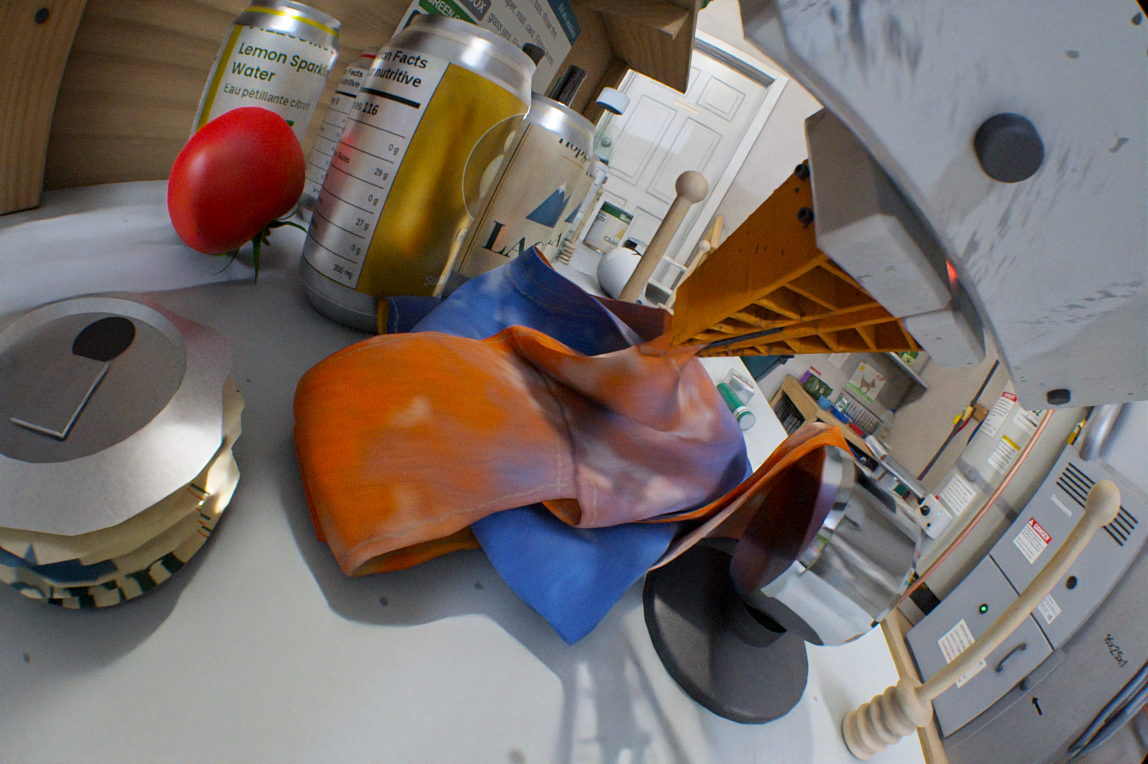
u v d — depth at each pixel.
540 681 0.071
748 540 0.107
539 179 0.191
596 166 0.314
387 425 0.082
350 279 0.133
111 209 0.112
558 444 0.105
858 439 1.937
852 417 2.464
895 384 2.354
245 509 0.068
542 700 0.067
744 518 0.129
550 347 0.121
